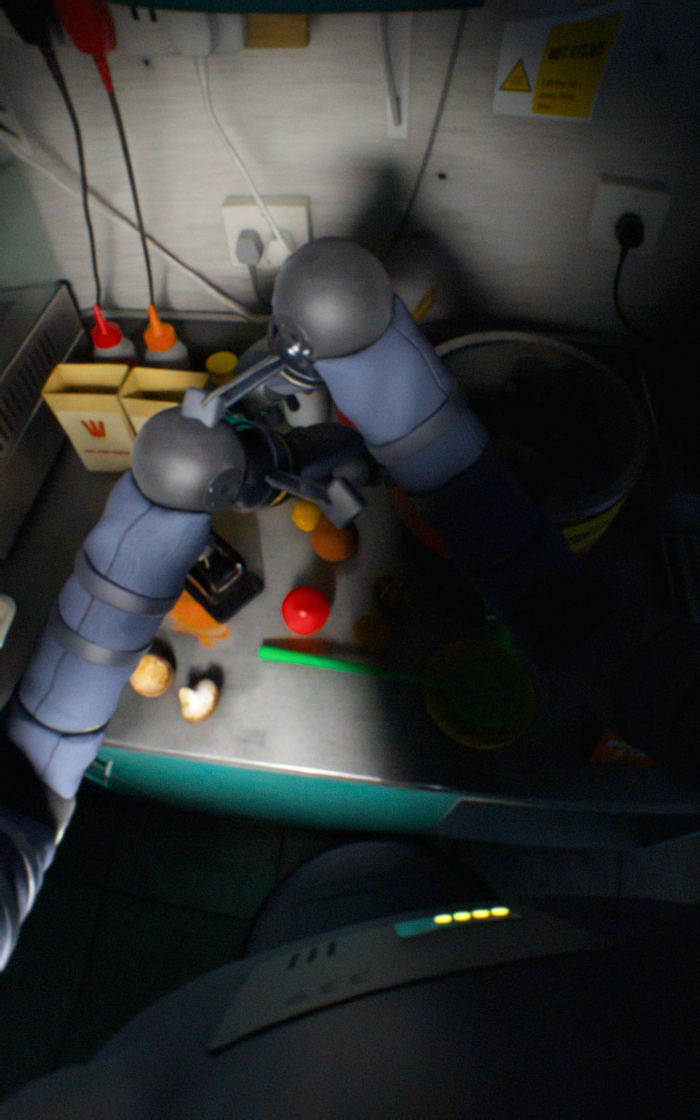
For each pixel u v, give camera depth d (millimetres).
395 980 150
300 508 741
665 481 673
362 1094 96
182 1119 120
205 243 772
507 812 1254
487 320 817
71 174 692
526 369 560
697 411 669
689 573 688
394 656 668
